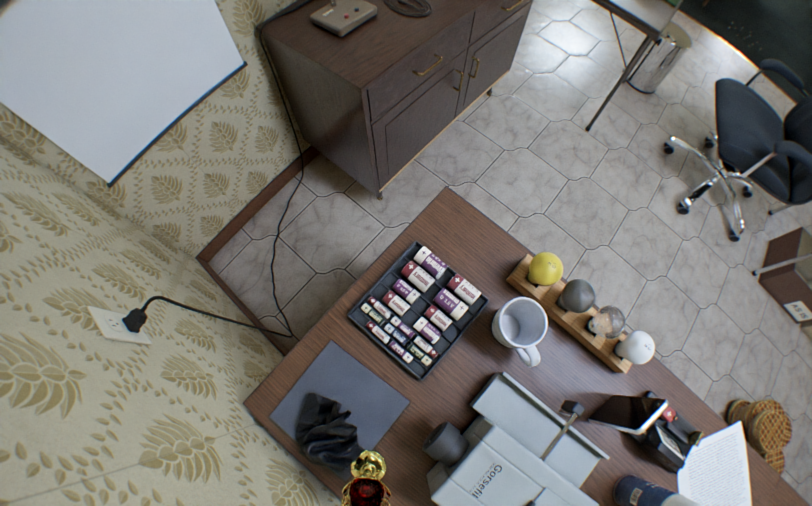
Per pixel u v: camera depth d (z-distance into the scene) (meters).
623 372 0.589
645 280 1.453
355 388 0.613
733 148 1.114
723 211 1.571
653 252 1.495
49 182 0.603
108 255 0.643
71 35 0.507
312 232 1.523
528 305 0.586
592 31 1.983
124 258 0.713
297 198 1.575
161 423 0.383
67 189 0.676
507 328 0.643
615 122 1.731
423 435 0.591
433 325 0.649
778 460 0.998
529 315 0.608
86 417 0.278
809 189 1.003
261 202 1.530
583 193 1.587
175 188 1.077
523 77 1.815
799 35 2.273
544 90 1.788
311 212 1.553
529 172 1.619
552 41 1.928
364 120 0.943
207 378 0.611
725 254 1.492
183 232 1.244
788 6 2.468
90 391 0.313
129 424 0.329
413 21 0.886
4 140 0.508
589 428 0.587
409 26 0.878
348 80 0.812
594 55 1.902
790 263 1.226
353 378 0.619
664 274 1.461
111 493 0.230
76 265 0.489
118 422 0.315
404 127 1.152
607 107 1.764
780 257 1.356
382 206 1.561
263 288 1.446
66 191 0.663
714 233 1.529
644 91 1.799
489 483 0.455
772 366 1.300
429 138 1.407
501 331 0.548
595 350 0.611
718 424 0.574
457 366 0.629
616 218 1.548
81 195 0.738
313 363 0.626
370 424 0.593
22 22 0.410
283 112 1.270
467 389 0.616
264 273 1.466
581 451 0.539
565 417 0.596
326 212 1.553
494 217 1.545
